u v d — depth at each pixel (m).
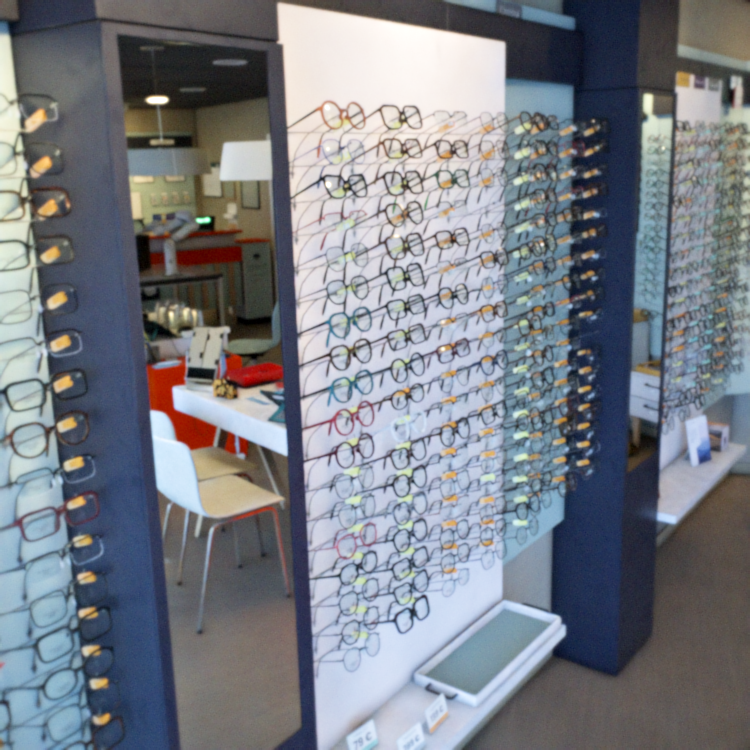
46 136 1.283
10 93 1.297
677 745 2.756
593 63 2.735
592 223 2.840
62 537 1.458
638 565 3.176
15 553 1.391
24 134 1.314
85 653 1.450
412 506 1.950
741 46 4.318
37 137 1.297
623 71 2.685
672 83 2.910
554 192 2.476
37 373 1.386
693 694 3.012
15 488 1.378
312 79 1.734
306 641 1.669
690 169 3.469
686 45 3.695
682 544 4.159
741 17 4.263
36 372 1.384
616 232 2.799
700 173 3.639
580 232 2.646
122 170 1.217
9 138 1.304
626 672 3.150
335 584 1.987
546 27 2.534
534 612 2.583
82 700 1.529
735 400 4.969
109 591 1.425
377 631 2.146
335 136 1.809
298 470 1.593
